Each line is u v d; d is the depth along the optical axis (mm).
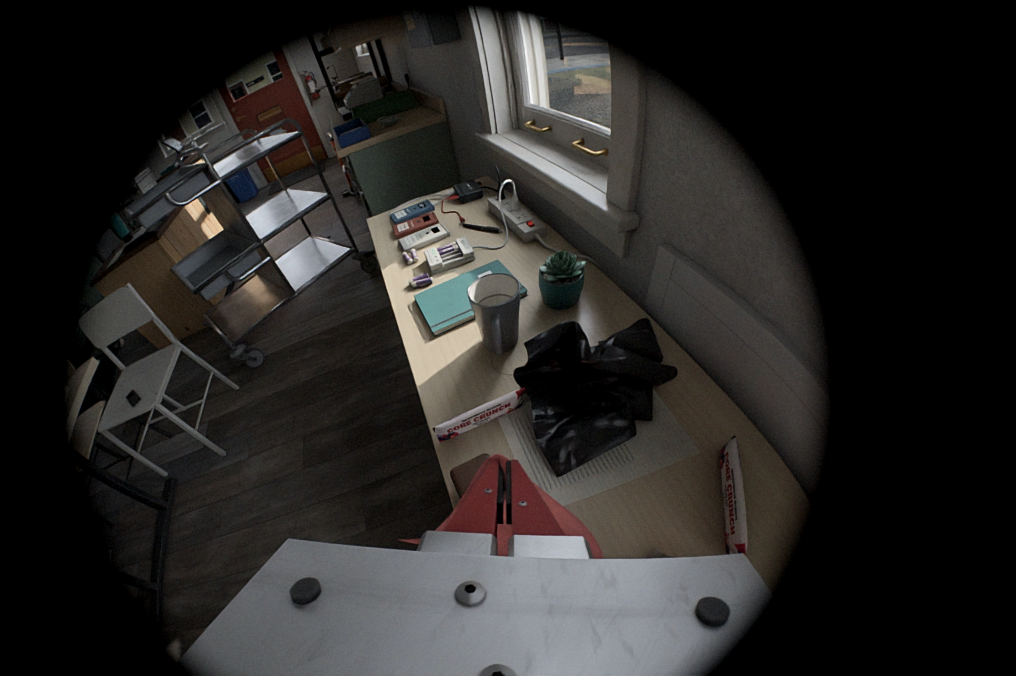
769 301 362
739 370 434
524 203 975
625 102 426
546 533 91
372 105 1662
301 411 1659
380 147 1349
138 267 1938
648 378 440
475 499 111
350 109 1696
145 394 1323
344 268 2411
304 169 4502
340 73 3803
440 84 1216
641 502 403
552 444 460
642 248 567
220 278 1618
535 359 488
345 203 3216
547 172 700
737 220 362
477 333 644
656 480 414
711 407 450
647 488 411
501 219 867
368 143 1323
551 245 760
